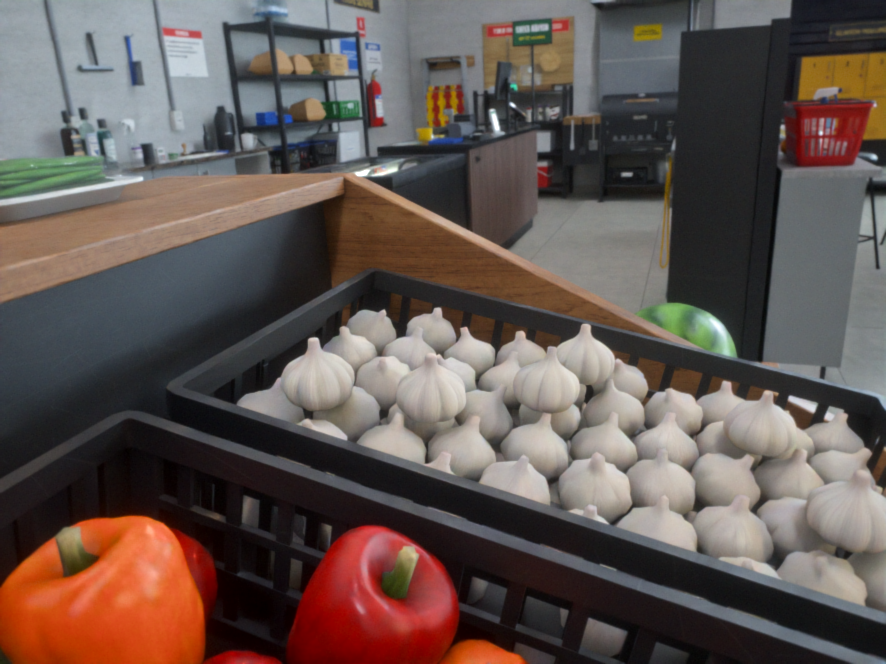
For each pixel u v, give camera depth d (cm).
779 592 38.5
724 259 270.9
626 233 586.8
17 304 46.4
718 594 39.7
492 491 43.0
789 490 55.9
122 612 29.7
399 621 33.7
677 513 52.3
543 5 779.3
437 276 83.2
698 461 57.6
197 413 48.0
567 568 37.6
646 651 38.1
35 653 29.0
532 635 40.3
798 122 256.0
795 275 264.5
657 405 65.9
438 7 816.0
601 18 761.7
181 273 61.4
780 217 259.6
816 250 259.4
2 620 29.4
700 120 257.7
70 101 383.6
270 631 47.3
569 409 61.6
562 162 777.4
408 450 51.7
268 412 53.8
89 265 47.9
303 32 562.3
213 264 65.6
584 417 66.1
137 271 56.5
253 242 71.5
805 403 76.1
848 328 340.0
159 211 61.4
